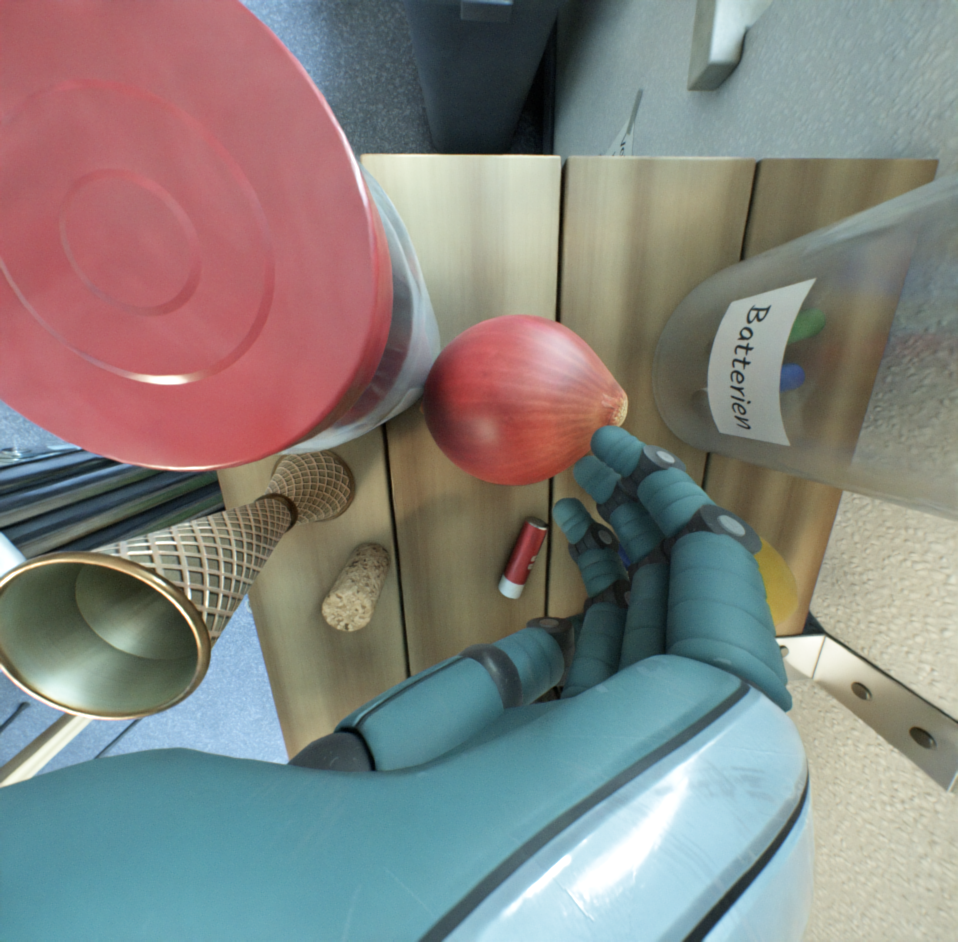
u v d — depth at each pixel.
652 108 0.393
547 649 0.085
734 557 0.058
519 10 0.451
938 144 0.166
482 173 0.145
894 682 0.190
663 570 0.077
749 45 0.266
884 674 0.195
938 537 0.172
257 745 1.256
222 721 1.216
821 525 0.204
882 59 0.186
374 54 0.741
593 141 0.553
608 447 0.090
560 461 0.115
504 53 0.515
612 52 0.480
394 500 0.184
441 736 0.051
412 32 0.511
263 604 0.196
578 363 0.103
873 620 0.201
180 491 0.555
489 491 0.185
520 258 0.155
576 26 0.602
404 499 0.183
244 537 0.101
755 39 0.261
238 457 0.054
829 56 0.212
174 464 0.053
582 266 0.157
